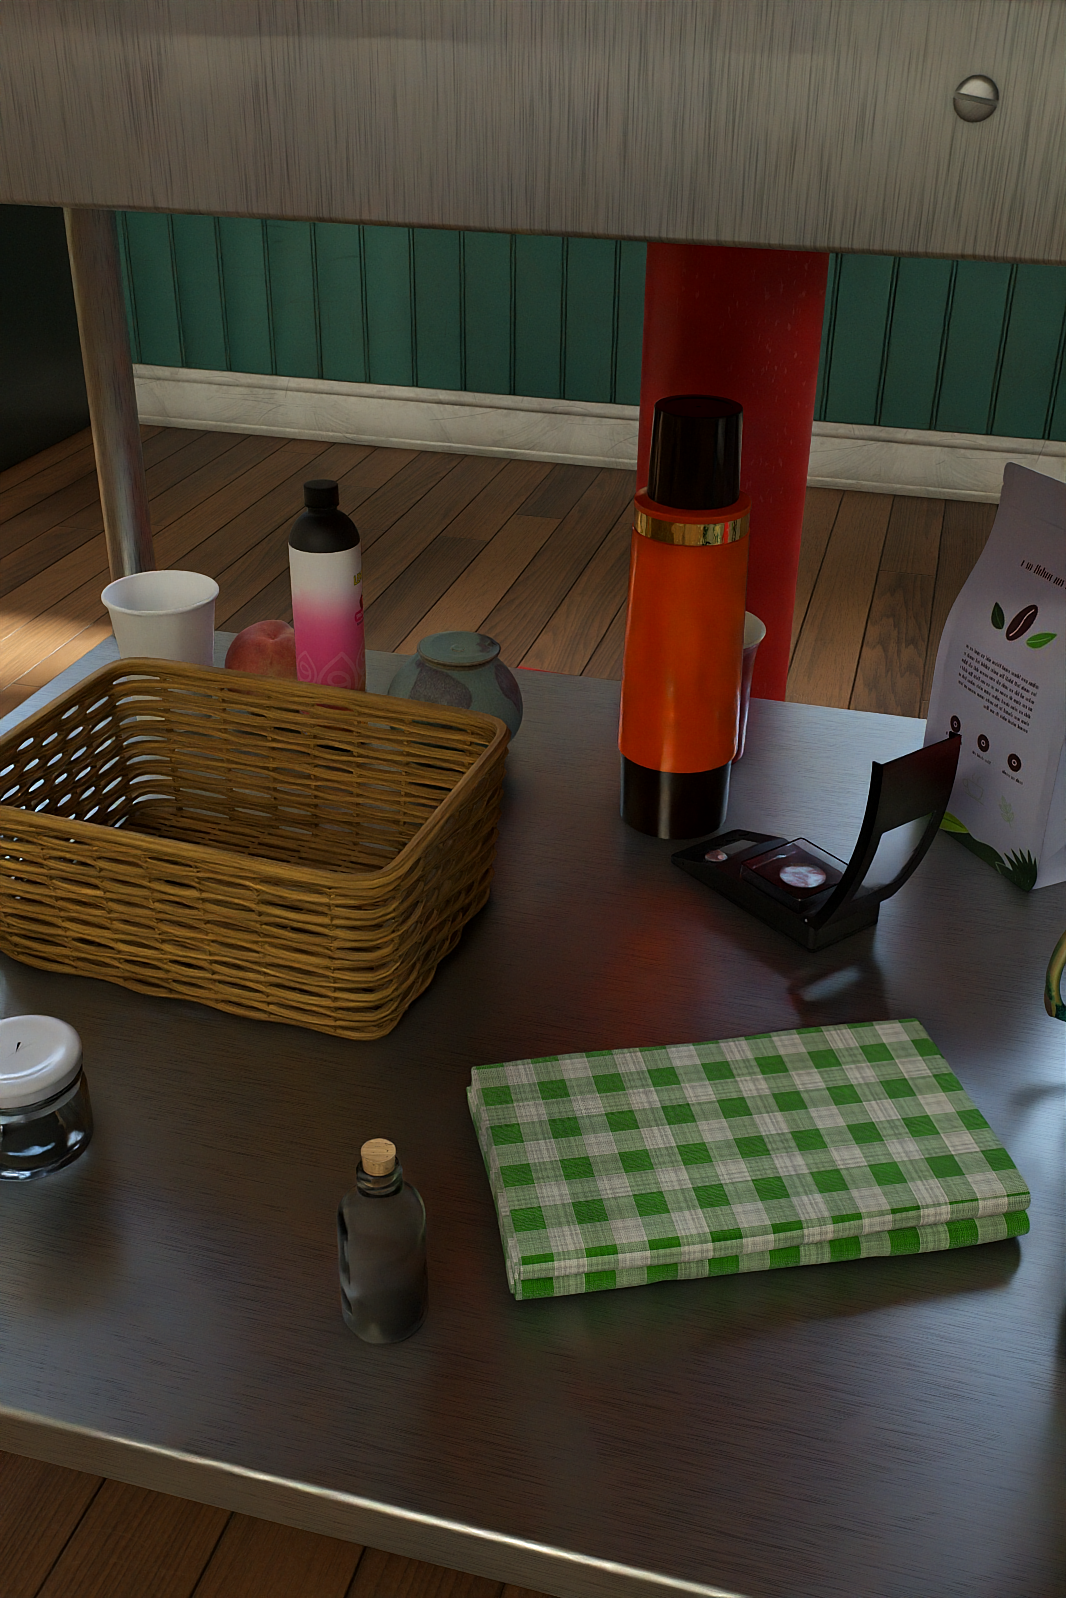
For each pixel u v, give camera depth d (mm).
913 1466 648
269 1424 663
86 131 403
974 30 339
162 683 1070
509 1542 617
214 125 393
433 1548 631
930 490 2555
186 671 1059
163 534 2361
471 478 2622
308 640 1158
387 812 1051
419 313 2651
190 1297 723
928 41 342
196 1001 919
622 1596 613
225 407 2827
